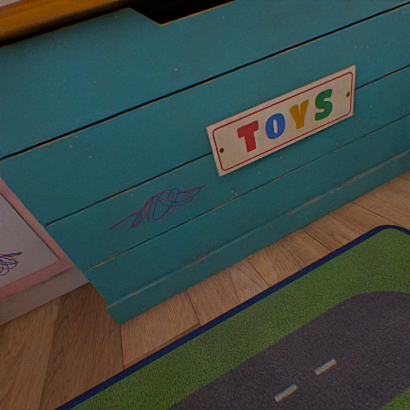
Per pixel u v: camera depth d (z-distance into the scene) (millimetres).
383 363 314
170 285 489
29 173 319
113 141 339
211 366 371
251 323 407
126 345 446
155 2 320
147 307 493
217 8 313
